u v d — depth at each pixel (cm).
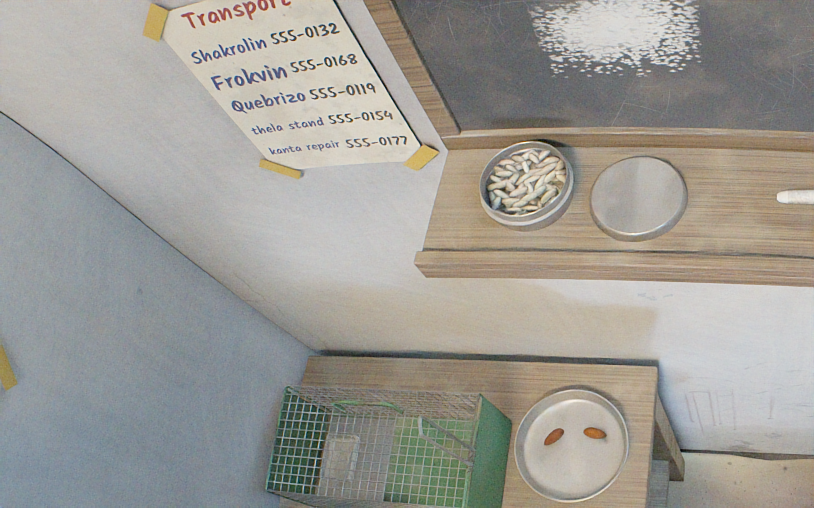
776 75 47.7
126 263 65.1
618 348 104.8
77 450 58.7
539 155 53.2
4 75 41.0
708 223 53.5
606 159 55.3
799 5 41.4
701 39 44.6
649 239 52.9
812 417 135.3
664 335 99.3
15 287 48.9
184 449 78.3
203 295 80.7
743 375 114.0
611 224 52.5
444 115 51.1
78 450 58.8
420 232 72.9
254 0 38.9
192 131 52.6
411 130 55.9
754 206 54.0
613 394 103.9
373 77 48.6
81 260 57.5
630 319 94.4
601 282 84.0
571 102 50.9
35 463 52.4
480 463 89.8
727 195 54.3
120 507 65.7
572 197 54.2
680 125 53.5
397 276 83.2
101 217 59.7
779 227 53.4
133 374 68.0
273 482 87.6
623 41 44.7
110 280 62.6
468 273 53.1
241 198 64.5
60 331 55.4
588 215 53.7
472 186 54.6
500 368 105.1
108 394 63.7
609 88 49.4
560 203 51.8
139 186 59.8
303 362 106.8
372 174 62.0
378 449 99.7
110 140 51.5
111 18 37.4
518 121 53.0
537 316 94.3
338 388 90.1
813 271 51.4
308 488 96.5
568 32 43.8
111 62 41.7
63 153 52.0
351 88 49.6
